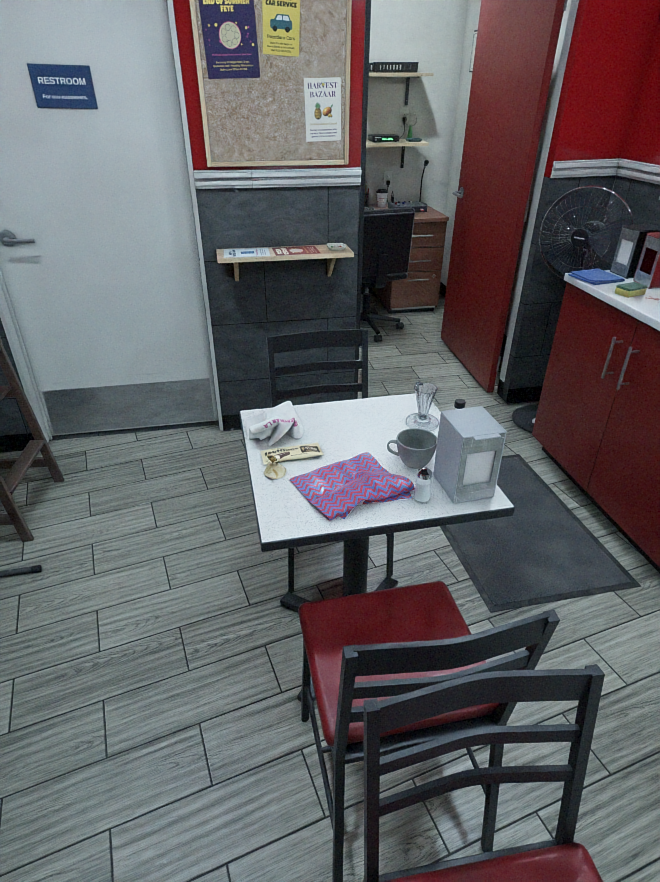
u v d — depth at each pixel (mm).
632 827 1466
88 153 2383
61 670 1830
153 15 2200
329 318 2868
